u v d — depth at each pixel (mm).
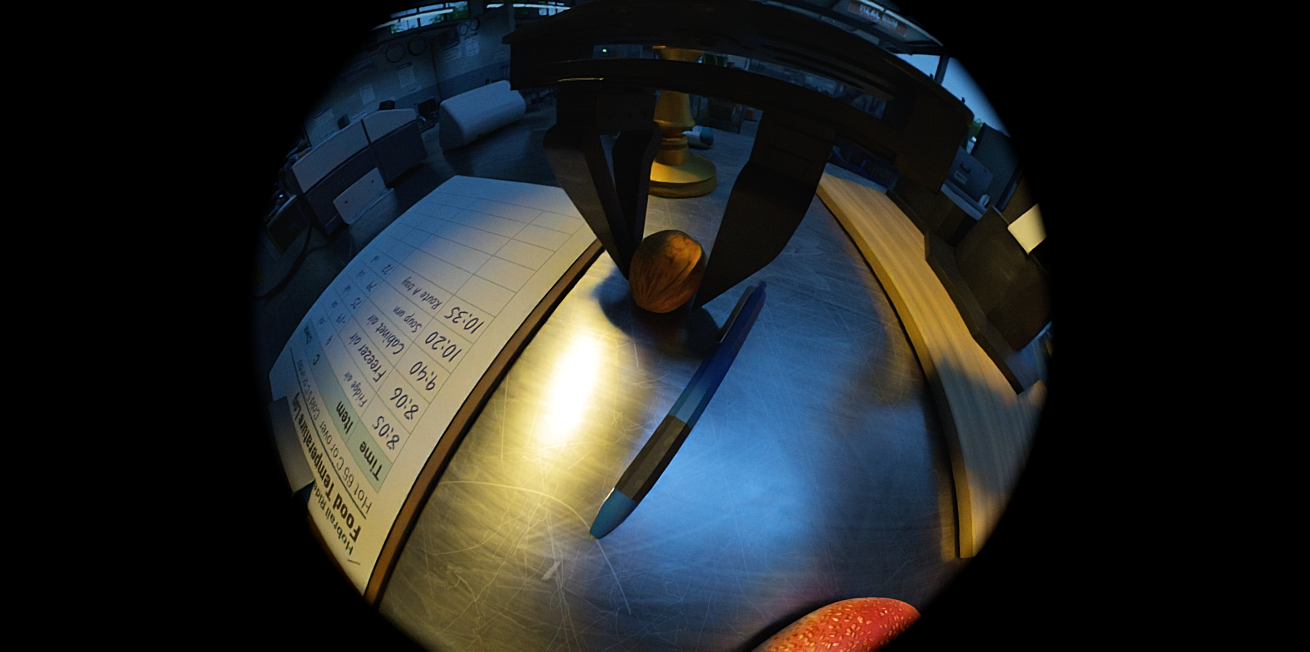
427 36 2513
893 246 171
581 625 53
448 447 85
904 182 220
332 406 80
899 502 75
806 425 101
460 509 74
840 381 114
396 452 77
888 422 99
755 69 8743
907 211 216
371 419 83
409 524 62
